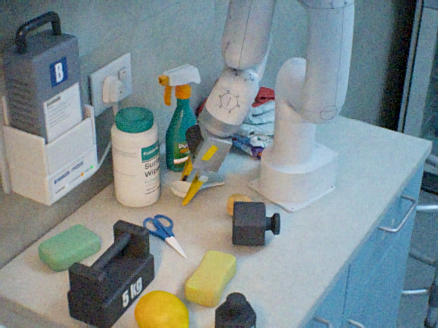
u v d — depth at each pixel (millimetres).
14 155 1308
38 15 1311
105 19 1471
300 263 1428
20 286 1368
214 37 1850
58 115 1287
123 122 1479
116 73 1533
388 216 1661
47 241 1419
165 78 1547
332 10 1286
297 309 1328
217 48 1878
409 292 2048
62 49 1249
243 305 1233
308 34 1318
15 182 1339
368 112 3087
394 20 3035
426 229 3005
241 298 1239
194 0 1725
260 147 1722
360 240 1489
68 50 1263
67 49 1260
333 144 1775
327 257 1443
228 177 1659
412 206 1671
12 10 1256
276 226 1435
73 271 1241
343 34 1315
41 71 1221
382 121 3296
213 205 1574
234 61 1395
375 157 1731
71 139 1320
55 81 1256
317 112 1388
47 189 1306
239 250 1457
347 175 1670
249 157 1725
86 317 1281
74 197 1549
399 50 3212
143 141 1485
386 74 3150
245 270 1410
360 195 1609
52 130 1285
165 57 1690
